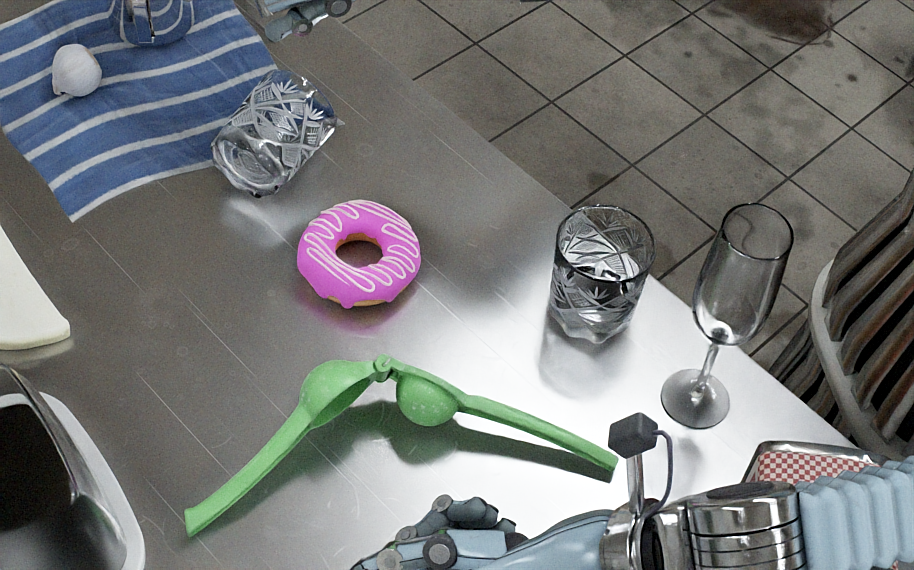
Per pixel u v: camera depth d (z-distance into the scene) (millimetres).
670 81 2535
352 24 2565
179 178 1219
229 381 1092
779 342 2183
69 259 1154
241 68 1308
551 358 1130
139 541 984
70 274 1145
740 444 1092
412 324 1140
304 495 1035
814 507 786
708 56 2587
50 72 1289
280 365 1106
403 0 2617
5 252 1134
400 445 1069
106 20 1338
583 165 2386
